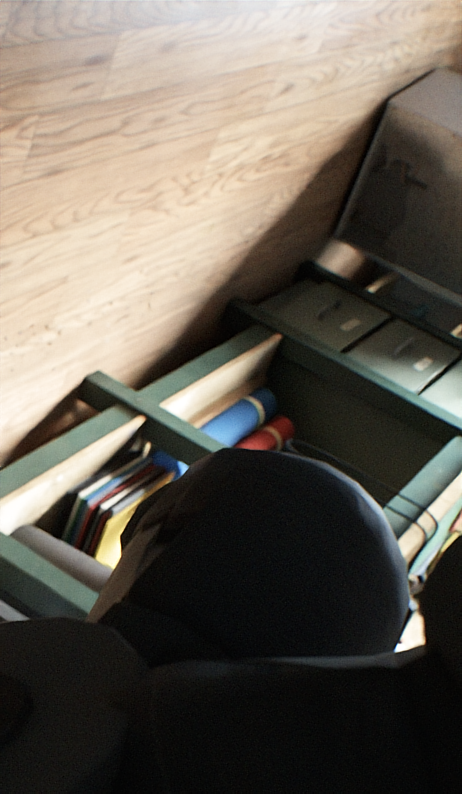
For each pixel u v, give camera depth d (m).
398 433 3.618
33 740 0.053
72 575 2.628
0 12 1.955
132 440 3.034
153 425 3.036
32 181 2.337
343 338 3.722
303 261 4.084
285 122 3.236
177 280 3.246
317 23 3.034
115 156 2.557
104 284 2.878
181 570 0.063
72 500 2.856
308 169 3.599
